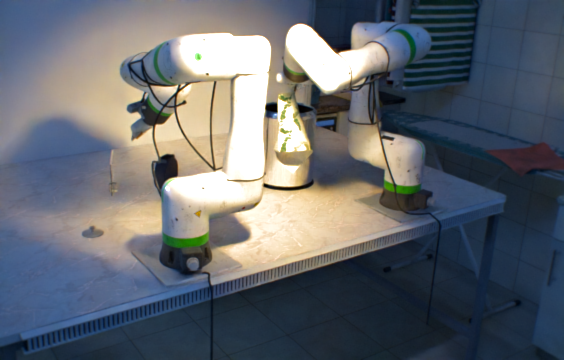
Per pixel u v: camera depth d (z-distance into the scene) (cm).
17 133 265.5
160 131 302.7
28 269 180.5
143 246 197.0
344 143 312.9
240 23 310.0
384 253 392.0
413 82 327.2
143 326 307.3
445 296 344.4
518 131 332.9
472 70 351.6
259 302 332.0
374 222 220.9
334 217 223.9
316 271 366.7
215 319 315.3
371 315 323.6
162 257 184.0
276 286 348.6
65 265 183.5
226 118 321.5
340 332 308.1
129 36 280.4
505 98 336.5
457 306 334.9
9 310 159.9
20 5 251.6
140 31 282.6
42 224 210.0
